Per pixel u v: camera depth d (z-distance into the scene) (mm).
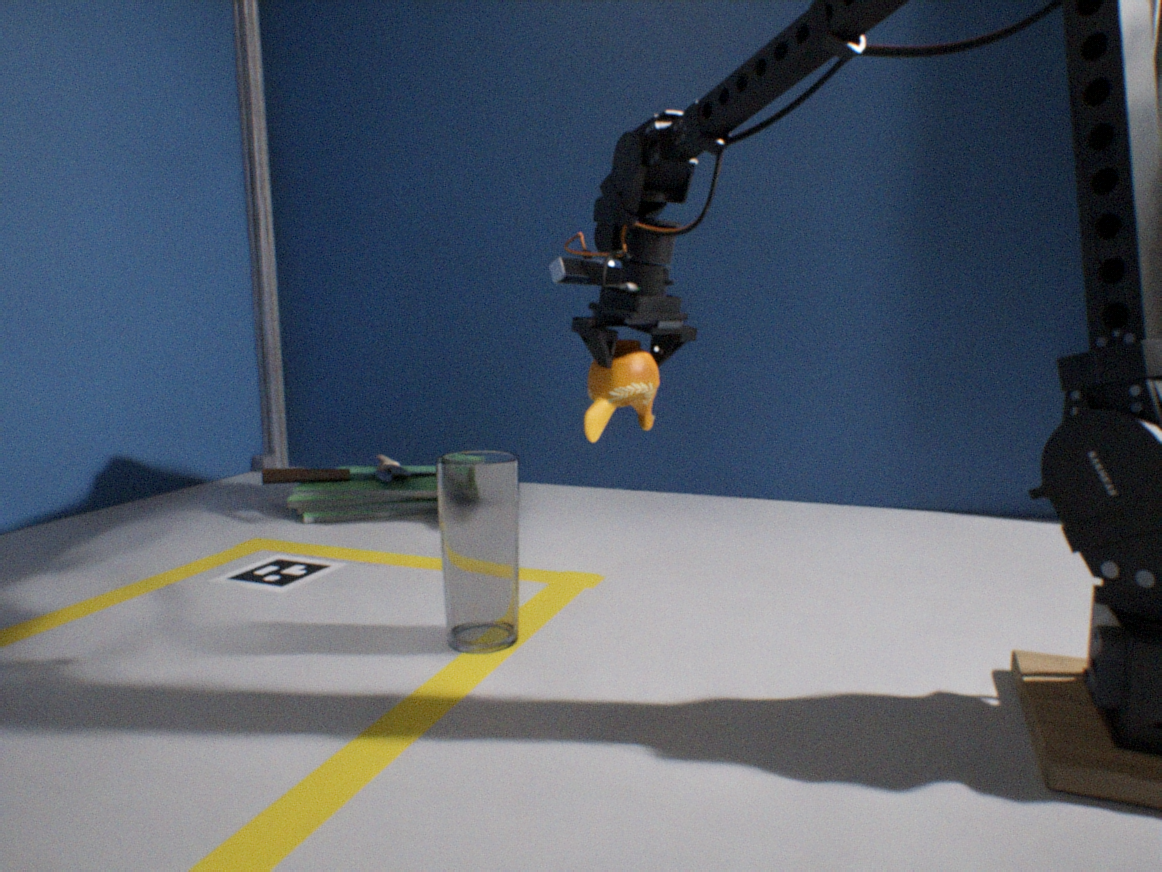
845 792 458
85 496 1141
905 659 631
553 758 496
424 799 457
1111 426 483
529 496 1208
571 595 781
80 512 1135
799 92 1079
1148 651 456
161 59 1228
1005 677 598
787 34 719
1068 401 514
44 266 1075
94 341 1144
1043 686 547
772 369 1141
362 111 1320
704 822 433
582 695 578
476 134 1253
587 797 456
